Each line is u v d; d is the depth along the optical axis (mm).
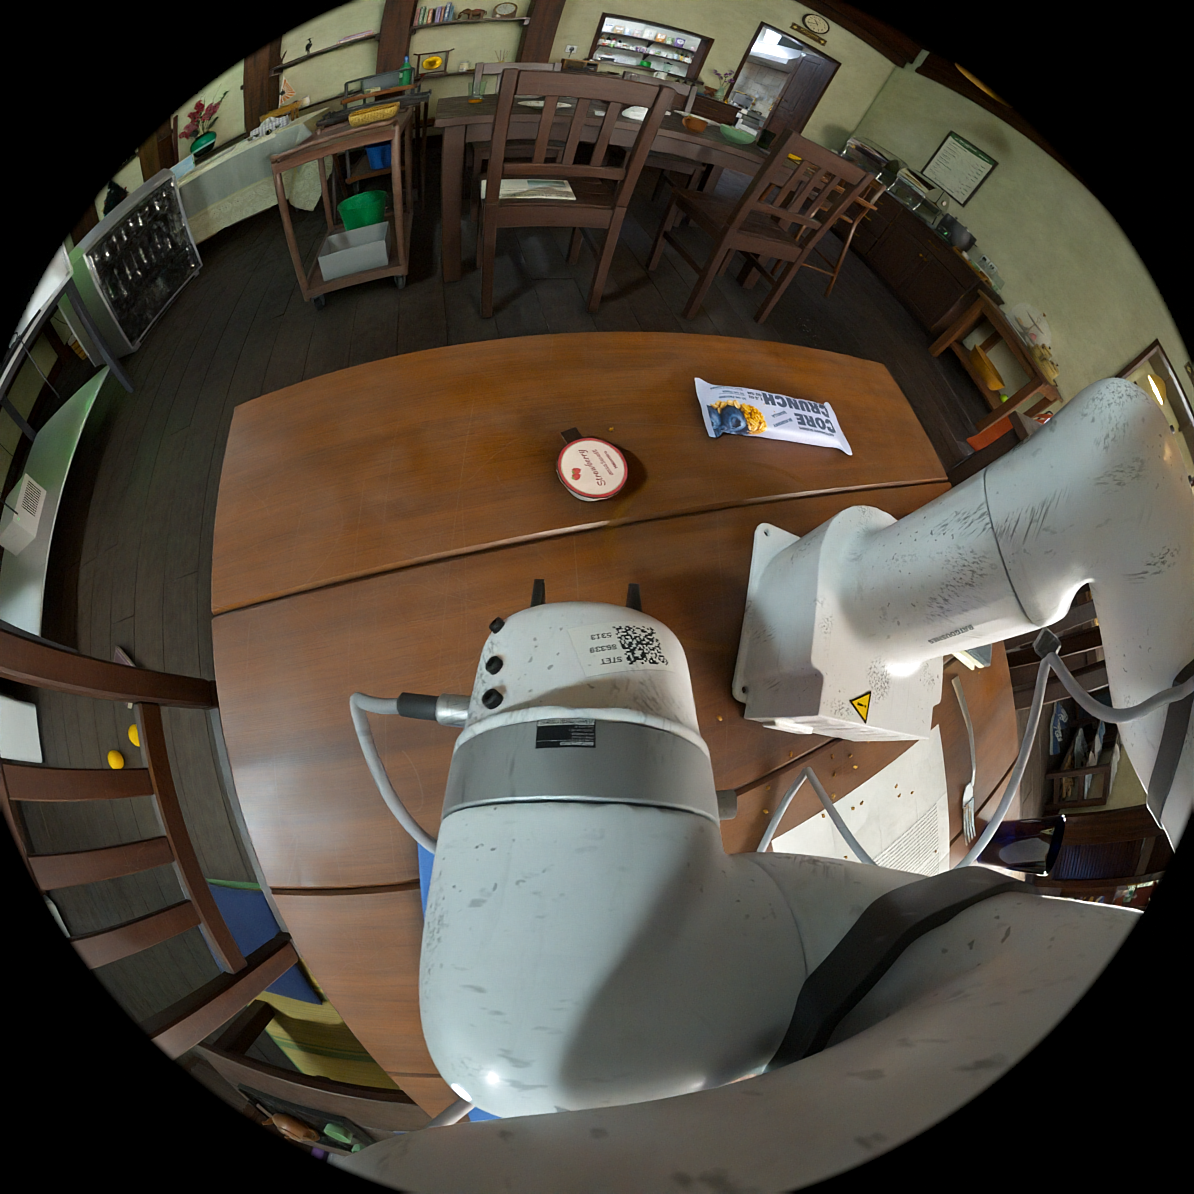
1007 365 1835
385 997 151
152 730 259
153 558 785
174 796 256
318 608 221
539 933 57
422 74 966
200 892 217
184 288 1070
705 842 82
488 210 826
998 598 116
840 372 392
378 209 1035
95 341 470
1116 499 51
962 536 130
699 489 296
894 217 1775
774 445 326
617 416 301
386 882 183
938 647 161
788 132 557
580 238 1299
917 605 159
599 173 764
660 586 268
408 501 251
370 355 1120
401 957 167
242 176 805
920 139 1126
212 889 546
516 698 114
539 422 286
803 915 65
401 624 230
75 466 701
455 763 101
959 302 1703
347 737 205
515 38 871
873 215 1942
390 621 229
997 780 289
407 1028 144
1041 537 89
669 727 99
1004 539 108
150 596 756
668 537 279
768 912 67
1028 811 1175
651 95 481
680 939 60
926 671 206
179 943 415
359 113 559
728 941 60
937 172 1285
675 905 66
